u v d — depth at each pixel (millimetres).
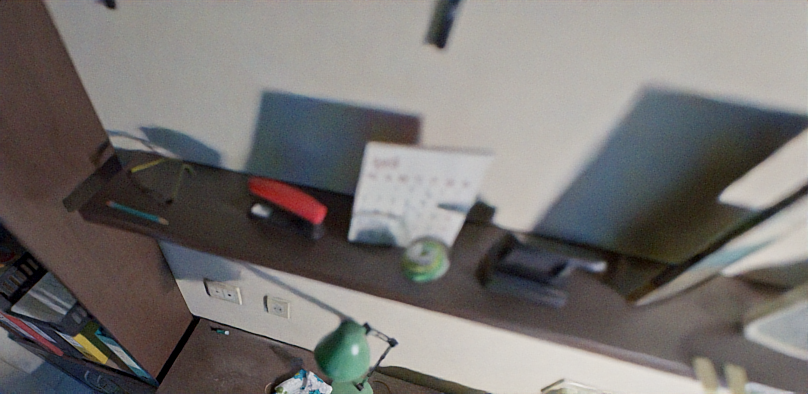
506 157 419
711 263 358
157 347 969
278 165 540
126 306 781
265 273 801
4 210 468
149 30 437
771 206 298
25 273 787
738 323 404
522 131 391
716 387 361
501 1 312
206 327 1087
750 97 310
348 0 348
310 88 430
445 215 431
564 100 356
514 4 311
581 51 322
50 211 532
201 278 922
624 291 431
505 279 422
